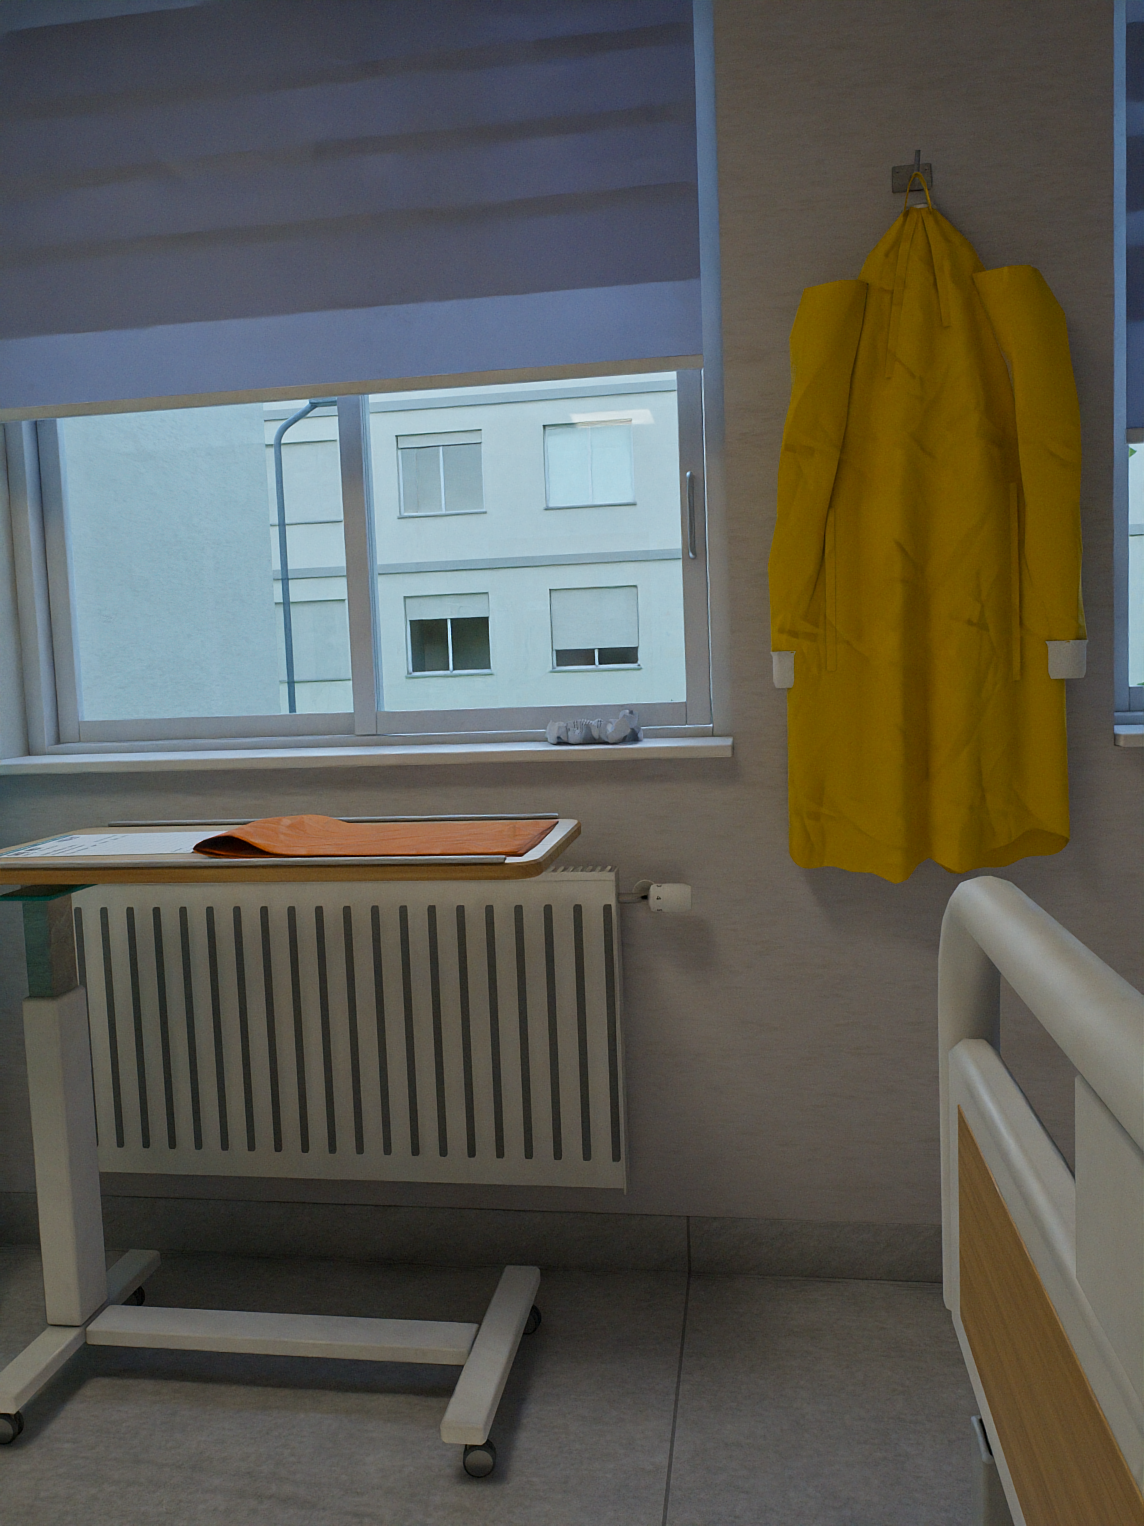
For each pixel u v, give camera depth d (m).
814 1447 1.549
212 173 2.030
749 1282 1.966
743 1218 1.985
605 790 1.962
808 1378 1.698
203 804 2.074
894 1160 1.941
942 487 1.771
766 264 1.850
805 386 1.761
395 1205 2.083
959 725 1.776
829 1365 1.727
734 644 1.908
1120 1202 0.409
